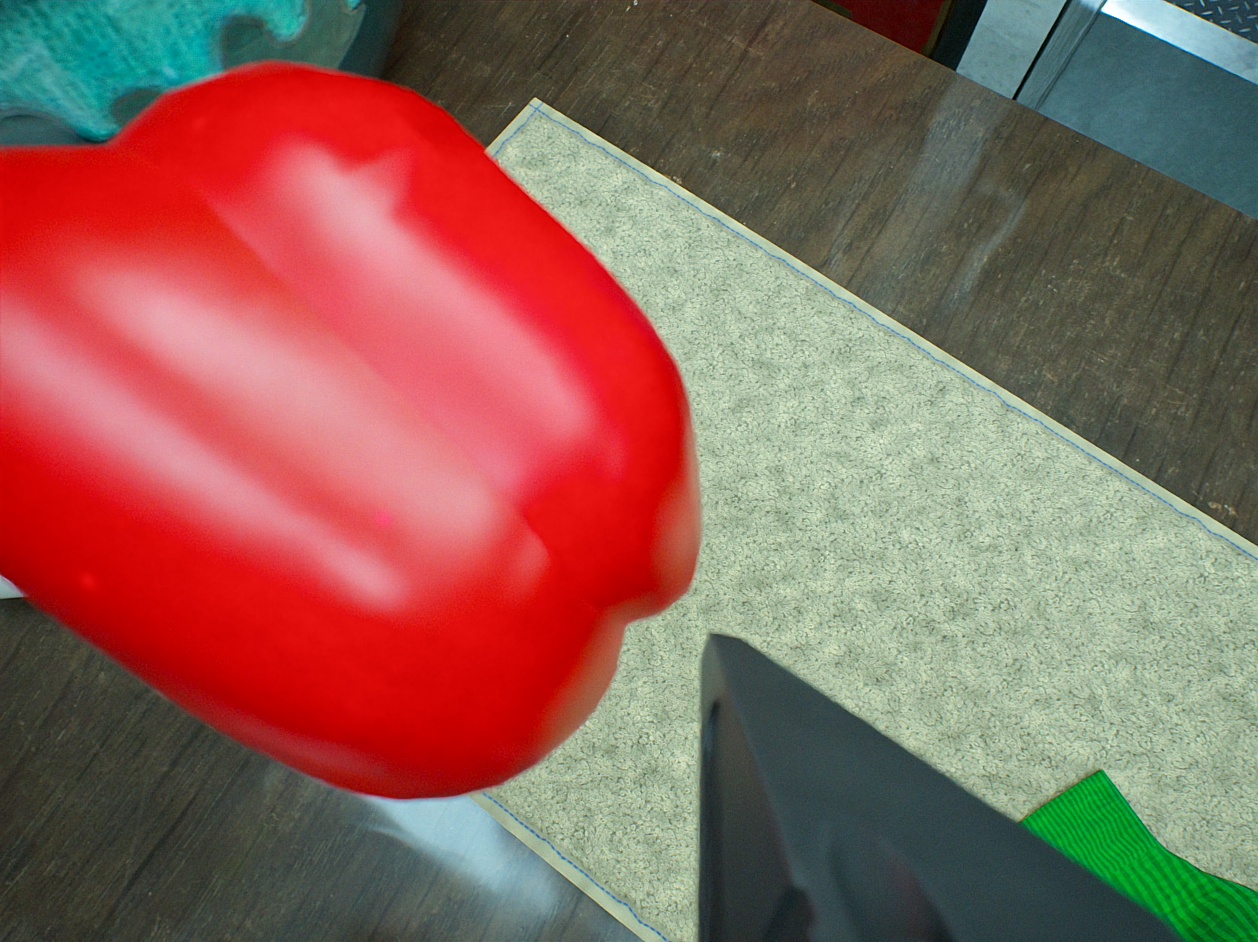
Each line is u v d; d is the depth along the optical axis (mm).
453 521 84
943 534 423
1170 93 1587
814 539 424
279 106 89
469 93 507
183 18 316
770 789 81
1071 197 480
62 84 317
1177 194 480
